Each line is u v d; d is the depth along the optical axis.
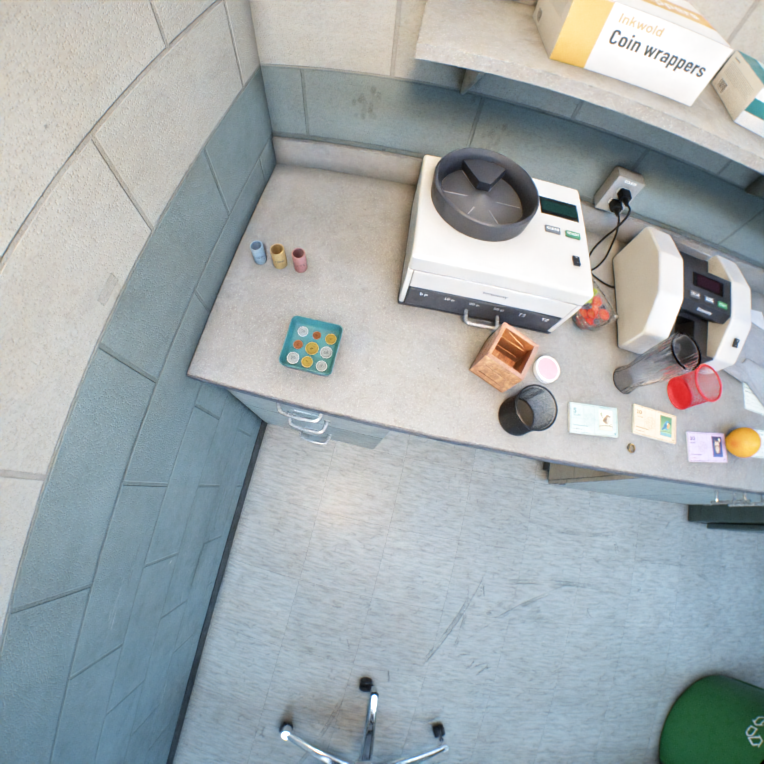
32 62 0.264
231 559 1.407
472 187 0.704
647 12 0.301
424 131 0.809
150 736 0.815
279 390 0.763
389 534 1.435
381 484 1.516
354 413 0.741
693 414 0.699
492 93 0.667
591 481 1.109
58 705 0.425
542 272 0.630
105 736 0.567
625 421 0.707
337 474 1.538
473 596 1.316
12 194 0.296
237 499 1.400
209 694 1.175
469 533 1.420
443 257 0.645
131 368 0.580
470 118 0.740
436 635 1.261
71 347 0.433
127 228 0.493
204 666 1.225
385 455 1.562
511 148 0.776
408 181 0.953
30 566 0.386
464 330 0.802
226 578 1.376
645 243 0.714
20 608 0.364
